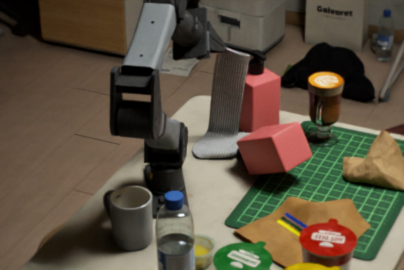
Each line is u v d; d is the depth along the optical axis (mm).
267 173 2171
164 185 2128
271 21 4321
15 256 3206
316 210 2033
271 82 2321
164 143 2048
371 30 4495
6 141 3804
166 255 1793
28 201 3466
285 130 2126
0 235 3301
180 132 2108
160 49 1880
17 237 3291
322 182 2189
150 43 1889
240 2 4261
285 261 1952
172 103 4034
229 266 1777
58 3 4348
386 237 2022
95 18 4304
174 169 2120
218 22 4369
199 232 2048
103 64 4331
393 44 4465
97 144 3777
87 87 4158
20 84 4189
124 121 1842
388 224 2055
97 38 4346
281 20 4398
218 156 2272
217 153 2270
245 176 2219
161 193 2134
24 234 3305
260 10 4238
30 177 3593
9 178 3589
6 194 3503
